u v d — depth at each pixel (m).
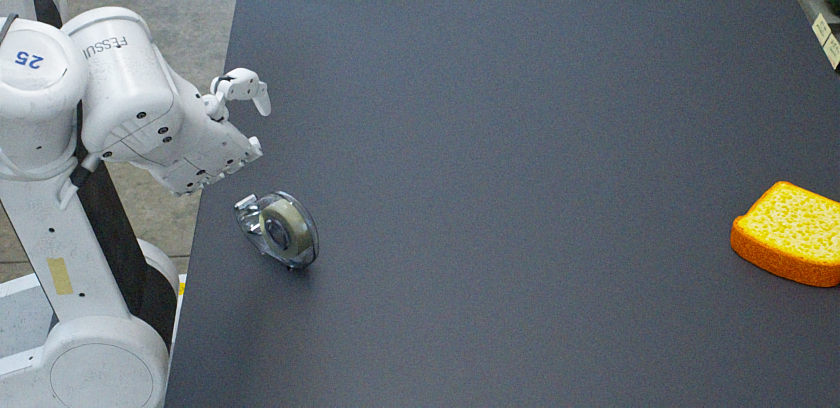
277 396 1.207
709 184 1.451
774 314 1.280
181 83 1.078
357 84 1.632
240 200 1.447
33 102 0.938
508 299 1.307
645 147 1.510
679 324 1.272
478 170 1.481
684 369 1.223
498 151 1.510
